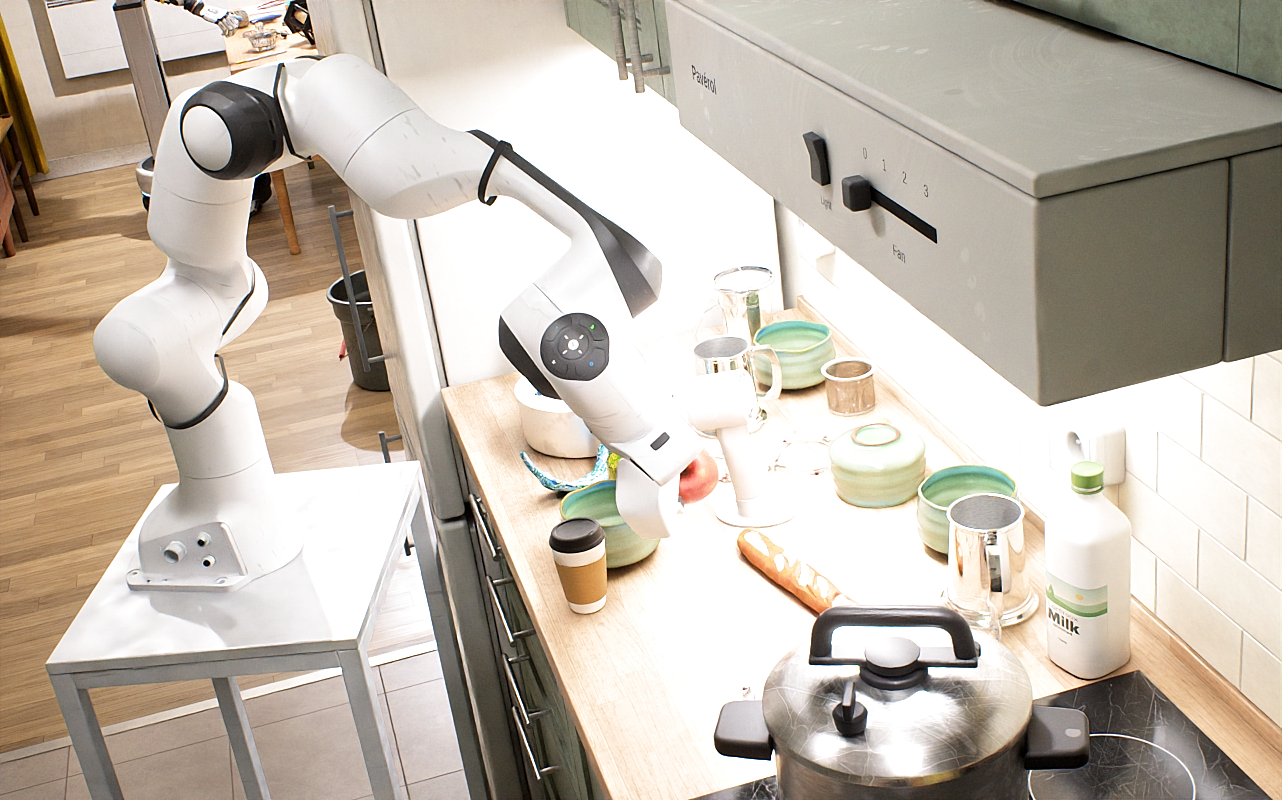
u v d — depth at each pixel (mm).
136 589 1998
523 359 1578
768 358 2328
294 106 1627
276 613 1906
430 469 2603
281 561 2005
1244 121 738
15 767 3306
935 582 1850
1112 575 1600
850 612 1343
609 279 1578
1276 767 1493
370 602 1911
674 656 1781
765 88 1045
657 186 2518
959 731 1294
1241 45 786
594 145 2463
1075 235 724
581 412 1552
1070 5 937
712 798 1545
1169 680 1631
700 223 2563
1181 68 830
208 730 3339
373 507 2121
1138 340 756
